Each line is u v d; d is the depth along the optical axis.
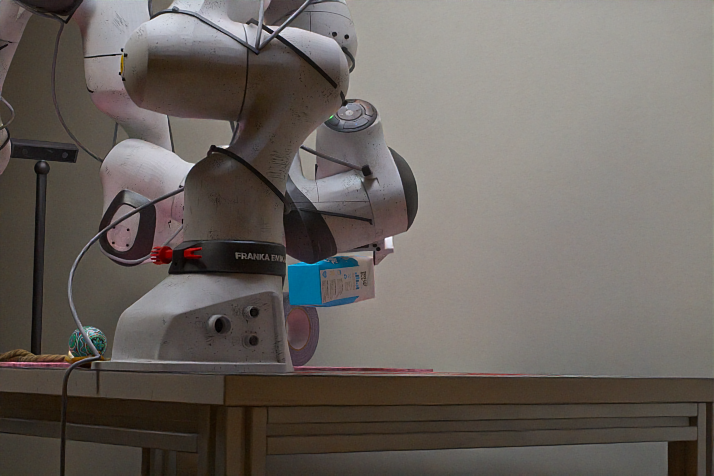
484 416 1.610
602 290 2.153
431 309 2.417
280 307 1.624
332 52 1.682
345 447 1.485
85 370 1.581
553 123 2.244
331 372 1.790
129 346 1.578
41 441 3.327
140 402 1.512
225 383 1.386
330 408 1.476
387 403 1.510
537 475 2.224
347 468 2.546
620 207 2.138
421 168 2.455
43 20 3.443
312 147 2.672
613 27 2.168
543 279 2.240
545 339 2.229
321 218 1.847
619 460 2.110
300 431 1.464
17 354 2.355
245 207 1.628
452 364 2.373
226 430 1.396
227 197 1.626
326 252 1.869
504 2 2.337
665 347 2.063
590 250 2.175
